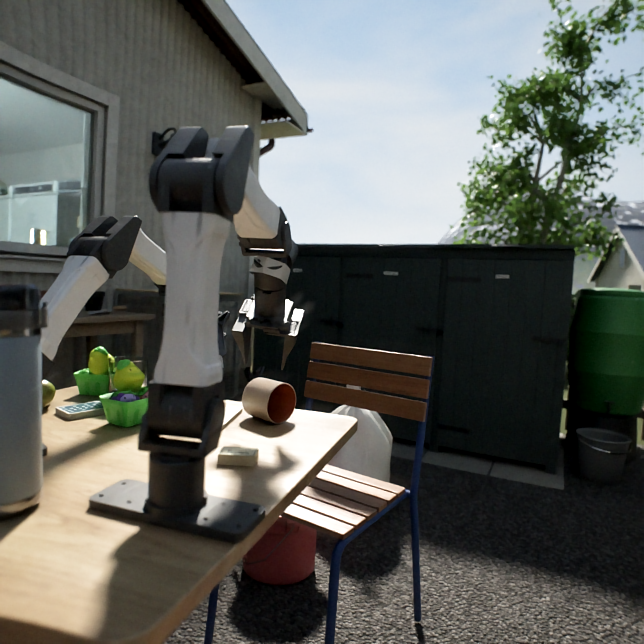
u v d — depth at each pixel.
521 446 2.806
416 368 1.394
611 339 2.910
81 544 0.474
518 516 2.202
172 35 3.503
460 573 1.726
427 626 1.434
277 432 0.876
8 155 5.943
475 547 1.914
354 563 1.766
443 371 2.987
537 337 2.730
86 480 0.627
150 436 0.555
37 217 4.652
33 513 0.529
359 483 1.371
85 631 0.358
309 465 0.723
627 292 2.900
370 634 1.390
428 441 3.045
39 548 0.462
